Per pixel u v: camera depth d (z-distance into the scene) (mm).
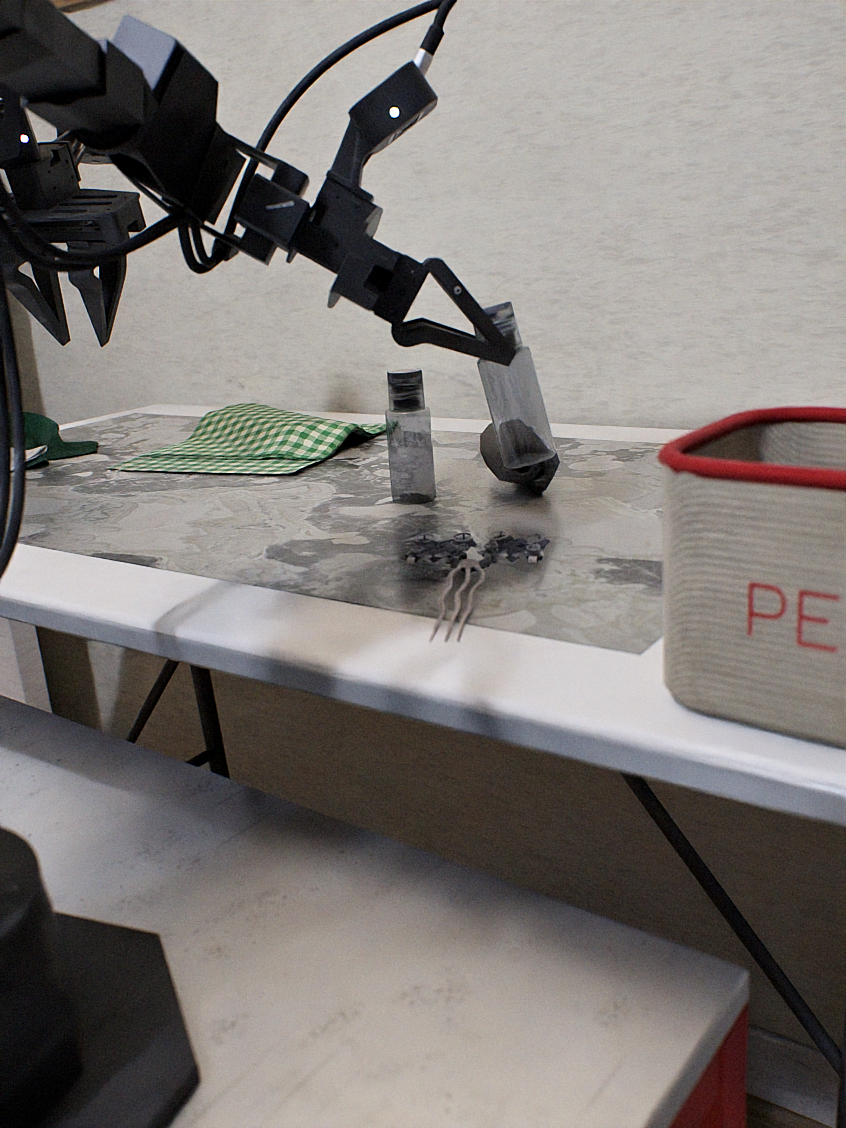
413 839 1412
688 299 986
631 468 861
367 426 1110
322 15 1124
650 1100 367
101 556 720
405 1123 365
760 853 1113
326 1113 372
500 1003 418
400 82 588
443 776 1347
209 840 548
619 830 1211
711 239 958
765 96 897
